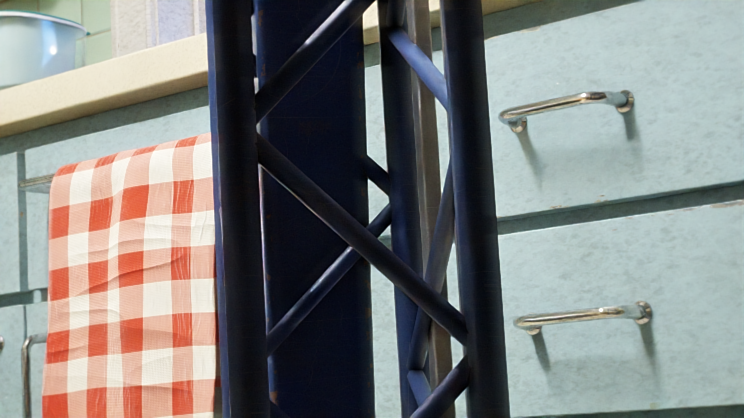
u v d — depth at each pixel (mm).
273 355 448
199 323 1321
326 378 450
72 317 1429
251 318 322
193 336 1325
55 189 1454
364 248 329
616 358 1131
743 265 1074
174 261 1350
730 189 1106
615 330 1134
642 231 1126
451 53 337
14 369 1564
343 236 330
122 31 2372
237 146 327
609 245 1142
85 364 1412
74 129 1564
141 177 1375
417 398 420
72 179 1441
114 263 1383
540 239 1181
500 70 1216
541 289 1177
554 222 1197
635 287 1126
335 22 336
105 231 1410
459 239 333
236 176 326
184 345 1334
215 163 441
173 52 1423
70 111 1529
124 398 1366
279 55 441
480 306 328
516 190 1198
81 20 2451
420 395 419
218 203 439
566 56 1179
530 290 1183
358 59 444
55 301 1442
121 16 2376
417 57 401
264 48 440
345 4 337
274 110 442
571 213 1188
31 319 1553
